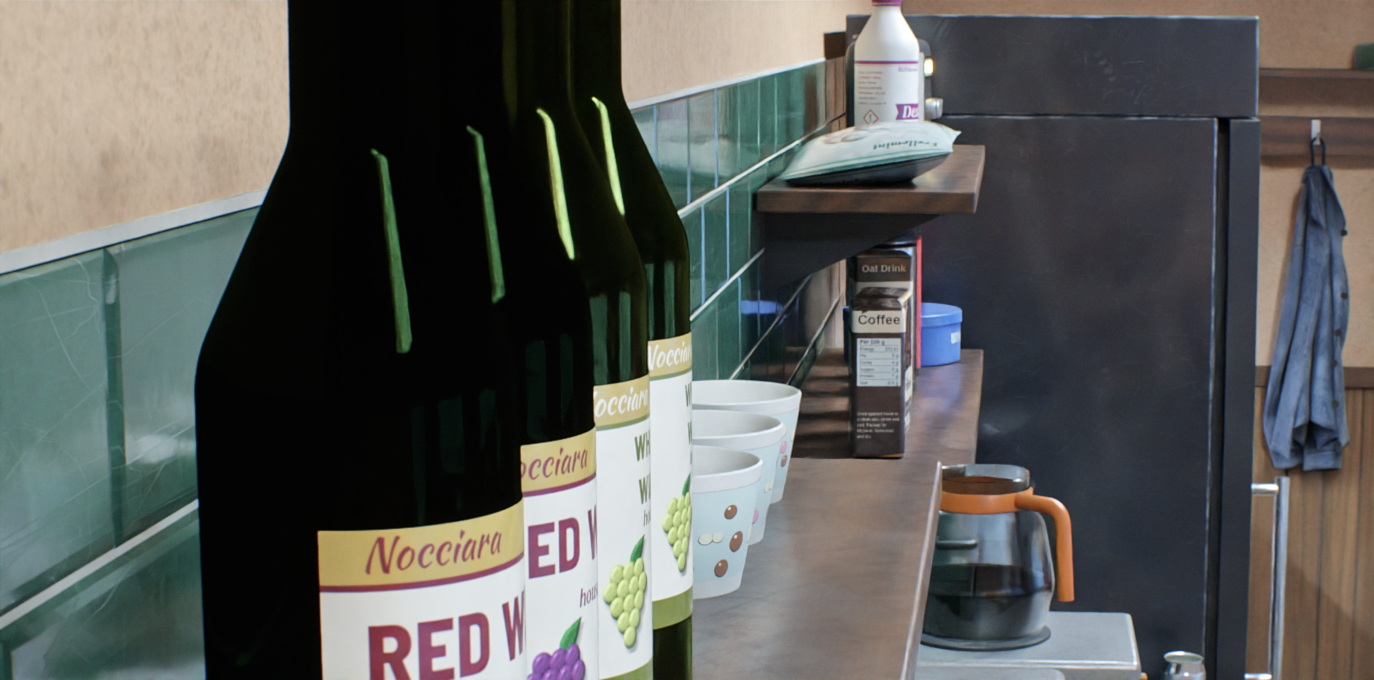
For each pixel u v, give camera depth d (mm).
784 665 955
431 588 533
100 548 756
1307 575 6379
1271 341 6310
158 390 807
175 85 829
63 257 727
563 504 641
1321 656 6404
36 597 709
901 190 2668
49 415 712
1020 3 6268
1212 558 3734
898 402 2722
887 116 3082
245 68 906
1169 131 3642
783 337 3071
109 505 762
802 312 3340
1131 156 3654
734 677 938
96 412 750
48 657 712
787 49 3113
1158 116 3646
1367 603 6370
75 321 732
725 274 2429
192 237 840
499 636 549
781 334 3032
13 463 685
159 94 813
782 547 1167
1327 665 6405
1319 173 6090
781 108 3000
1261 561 6389
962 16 3655
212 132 869
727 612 1041
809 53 3453
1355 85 6194
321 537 526
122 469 775
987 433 3737
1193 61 3623
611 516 738
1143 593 3742
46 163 716
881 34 3076
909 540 1181
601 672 742
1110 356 3699
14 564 686
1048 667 2377
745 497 1067
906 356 2864
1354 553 6357
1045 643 2444
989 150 3678
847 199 2662
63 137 729
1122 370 3699
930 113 3477
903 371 2719
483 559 542
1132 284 3680
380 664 530
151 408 800
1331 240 6093
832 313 3922
